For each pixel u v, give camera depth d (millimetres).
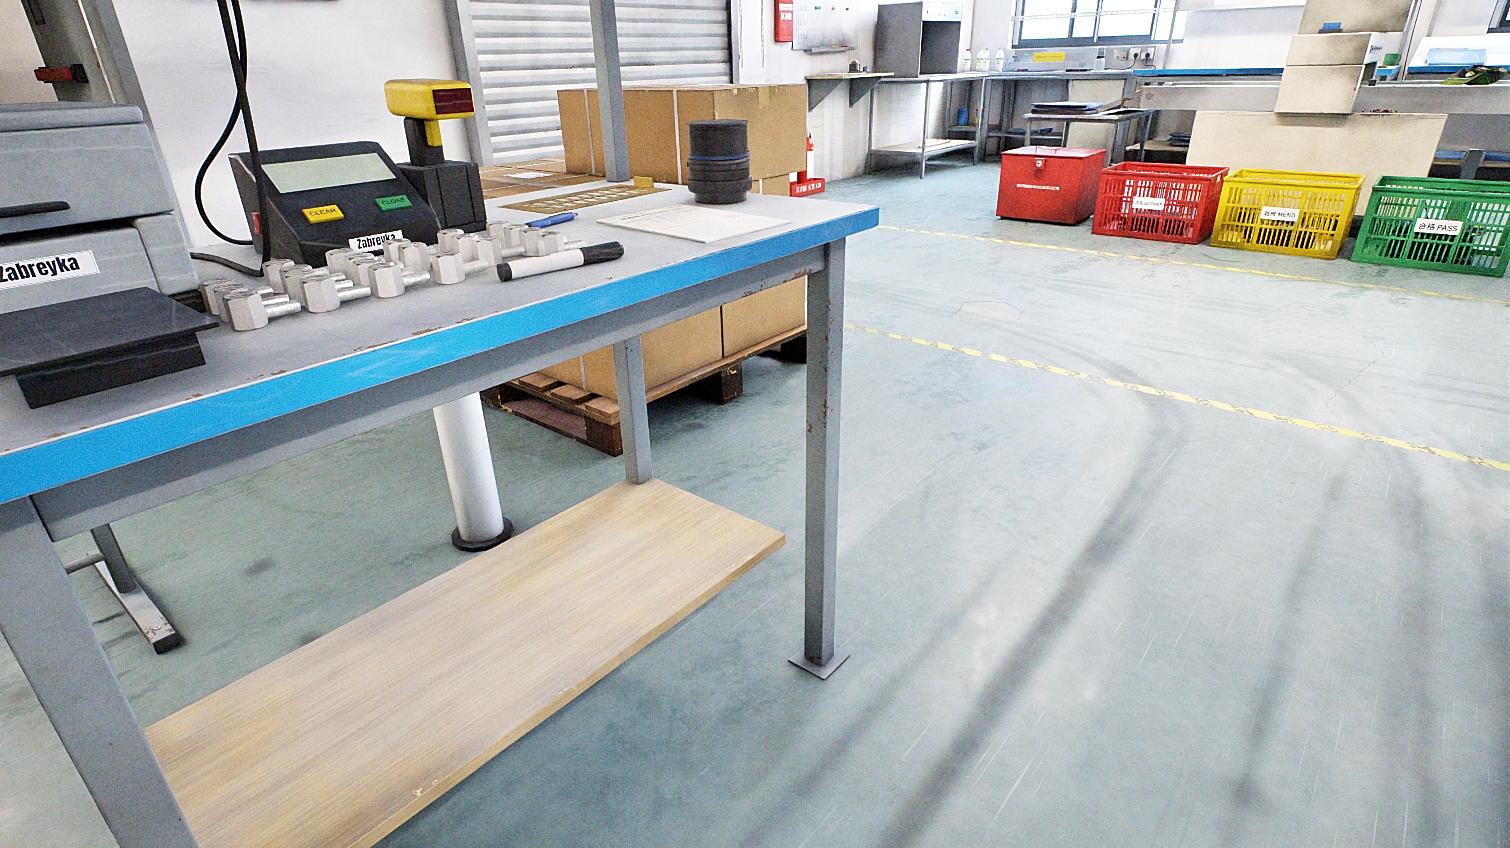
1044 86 7676
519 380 2341
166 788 582
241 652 1469
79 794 1188
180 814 595
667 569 1296
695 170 1108
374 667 1103
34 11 3449
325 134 3616
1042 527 1777
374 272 699
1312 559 1639
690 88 2249
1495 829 1070
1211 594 1544
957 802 1132
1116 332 2976
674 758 1218
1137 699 1301
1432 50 5455
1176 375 2572
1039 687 1332
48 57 3533
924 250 4301
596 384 2202
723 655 1425
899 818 1111
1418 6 5813
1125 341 2883
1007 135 7513
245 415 527
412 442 2274
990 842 1074
